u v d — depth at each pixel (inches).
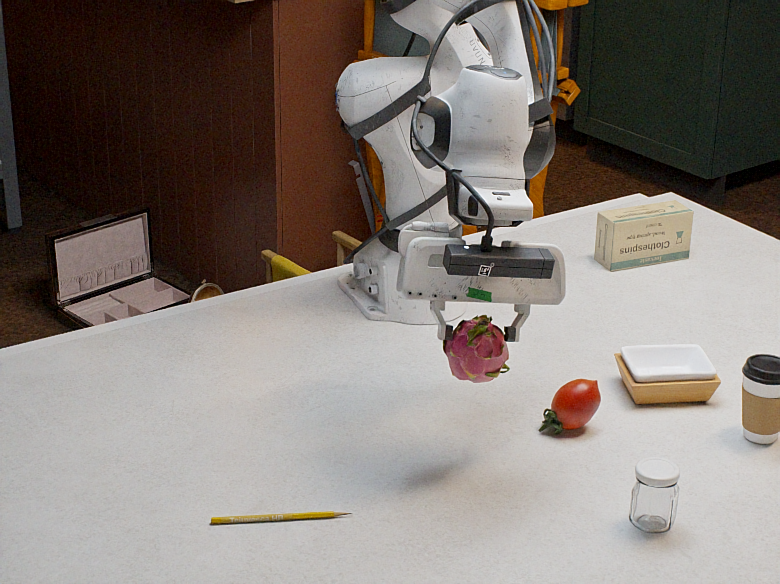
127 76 160.40
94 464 72.02
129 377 80.27
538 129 71.50
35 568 64.09
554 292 69.20
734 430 75.78
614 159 195.36
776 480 71.40
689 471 72.08
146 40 154.81
